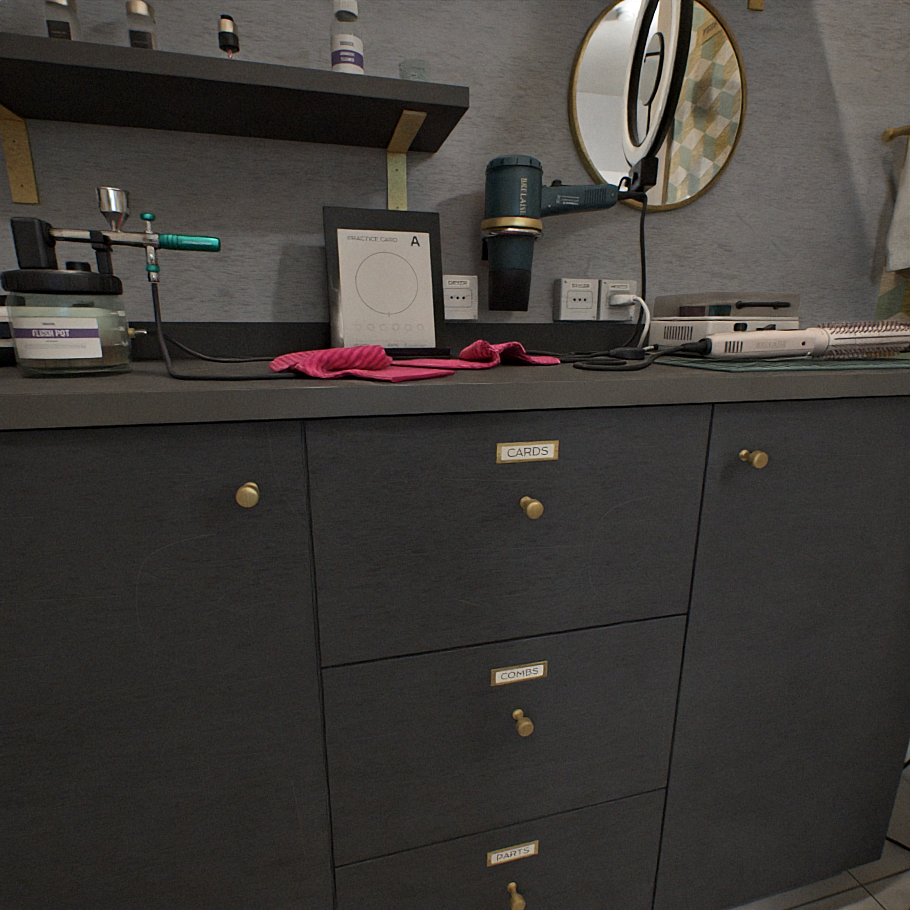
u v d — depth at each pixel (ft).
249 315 2.555
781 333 2.079
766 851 2.407
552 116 2.692
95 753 1.517
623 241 2.943
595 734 1.981
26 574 1.362
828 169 3.160
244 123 2.214
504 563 1.710
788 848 2.443
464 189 2.667
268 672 1.593
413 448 1.543
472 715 1.819
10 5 2.081
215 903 1.736
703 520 1.873
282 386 1.378
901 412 1.989
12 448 1.289
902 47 3.095
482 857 1.982
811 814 2.426
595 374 1.741
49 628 1.407
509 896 2.065
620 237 2.933
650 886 2.261
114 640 1.457
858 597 2.167
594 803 2.063
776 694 2.179
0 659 1.394
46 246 1.551
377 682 1.695
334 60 2.175
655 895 2.285
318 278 2.593
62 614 1.407
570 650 1.859
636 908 2.272
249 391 1.338
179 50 2.248
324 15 2.348
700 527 1.878
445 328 2.485
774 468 1.899
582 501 1.729
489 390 1.498
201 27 2.248
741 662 2.085
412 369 1.698
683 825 2.223
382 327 2.394
